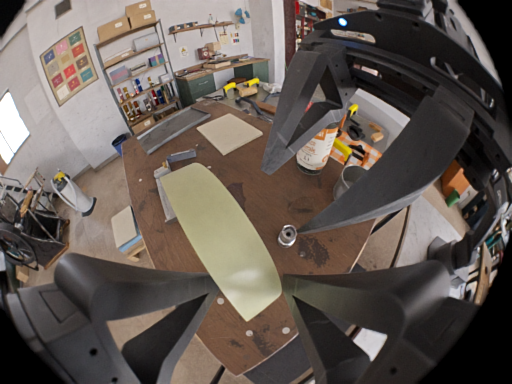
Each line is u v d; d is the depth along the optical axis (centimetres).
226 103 93.3
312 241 25.6
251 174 38.3
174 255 26.1
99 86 149.1
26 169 97.1
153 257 25.7
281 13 201.1
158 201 35.2
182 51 208.1
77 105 135.4
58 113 113.5
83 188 185.4
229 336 15.7
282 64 290.6
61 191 107.7
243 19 211.0
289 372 34.5
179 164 43.5
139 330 65.8
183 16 164.3
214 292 6.7
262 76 277.2
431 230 23.4
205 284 5.8
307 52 6.5
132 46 149.1
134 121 200.6
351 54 5.7
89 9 56.9
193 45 212.6
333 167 37.0
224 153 44.3
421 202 31.3
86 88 134.1
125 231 105.7
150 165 44.9
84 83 126.8
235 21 221.9
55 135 139.4
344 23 5.3
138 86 188.7
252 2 197.0
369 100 85.9
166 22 155.9
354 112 74.3
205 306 5.4
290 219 29.3
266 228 28.7
